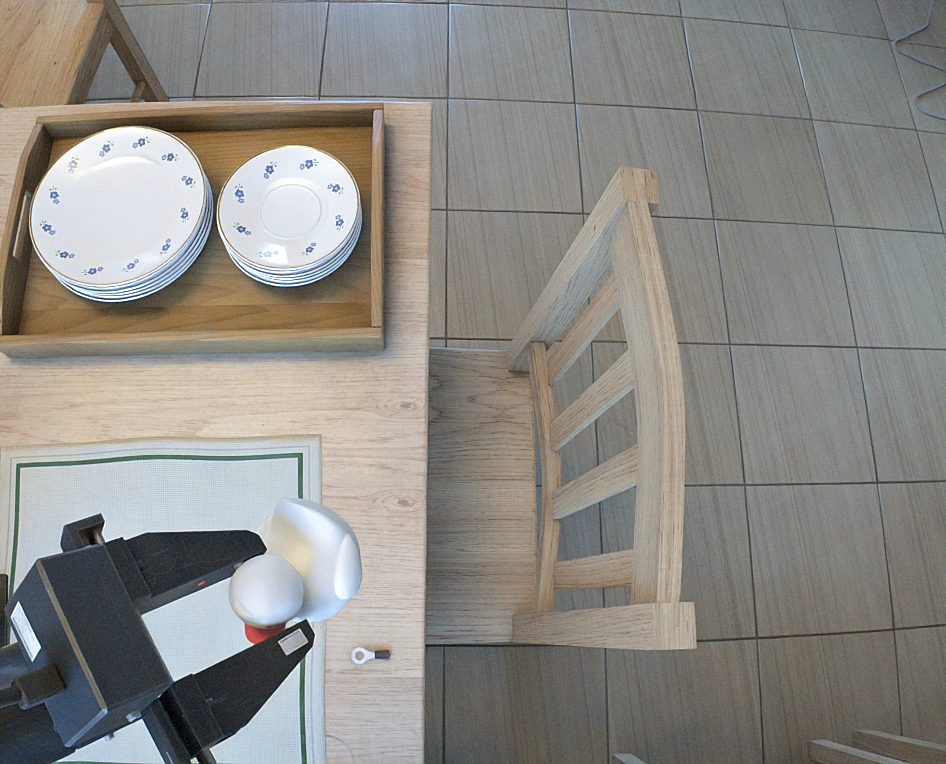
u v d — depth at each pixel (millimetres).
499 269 1652
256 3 1866
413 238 829
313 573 428
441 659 1397
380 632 700
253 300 789
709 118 1805
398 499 740
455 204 1698
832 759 1264
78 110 868
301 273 756
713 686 1396
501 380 1093
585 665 1404
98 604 287
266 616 395
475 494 1041
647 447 638
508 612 993
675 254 1682
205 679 363
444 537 1021
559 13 1889
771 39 1900
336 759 662
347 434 758
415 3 1885
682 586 1455
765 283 1669
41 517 718
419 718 677
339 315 788
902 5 1977
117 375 767
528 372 1098
